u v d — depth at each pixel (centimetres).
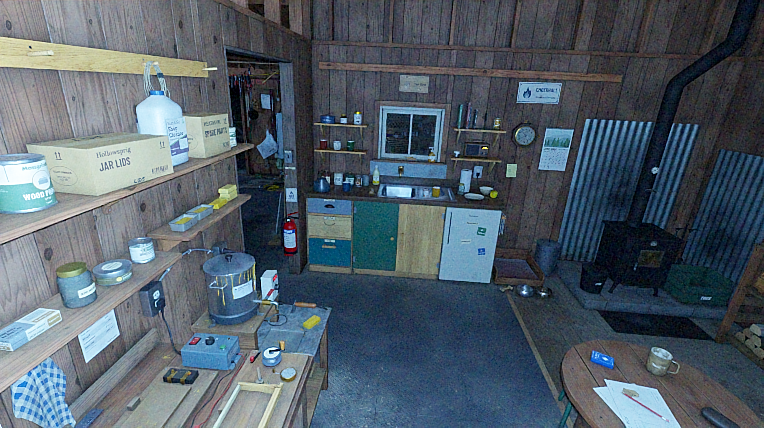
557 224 408.7
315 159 404.8
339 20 363.7
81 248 116.4
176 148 135.0
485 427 217.9
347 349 276.8
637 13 342.0
